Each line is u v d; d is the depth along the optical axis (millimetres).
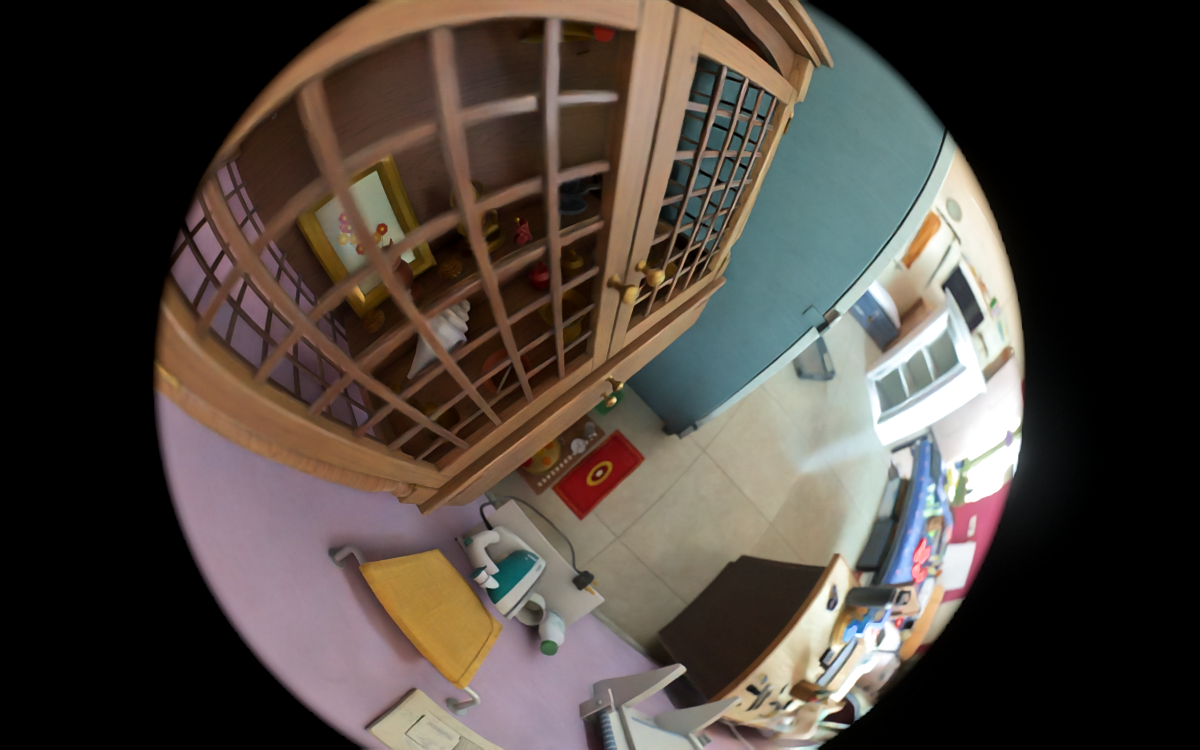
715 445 1288
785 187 305
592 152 421
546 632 370
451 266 334
